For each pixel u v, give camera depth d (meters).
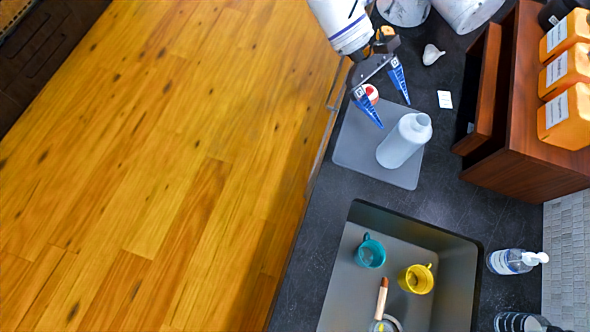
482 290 0.835
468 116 1.041
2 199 1.653
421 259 1.082
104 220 1.657
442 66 1.111
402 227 0.996
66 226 1.630
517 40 0.893
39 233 1.607
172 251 1.629
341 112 1.005
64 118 1.852
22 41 1.624
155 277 1.576
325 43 2.234
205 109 1.955
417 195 0.921
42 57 1.763
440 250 1.063
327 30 0.715
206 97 1.987
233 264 1.631
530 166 0.787
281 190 1.801
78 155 1.776
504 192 0.934
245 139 1.902
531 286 0.850
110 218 1.664
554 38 0.835
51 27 1.754
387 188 0.921
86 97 1.916
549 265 0.854
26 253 1.567
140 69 2.023
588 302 0.720
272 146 1.900
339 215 0.878
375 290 1.032
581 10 0.794
